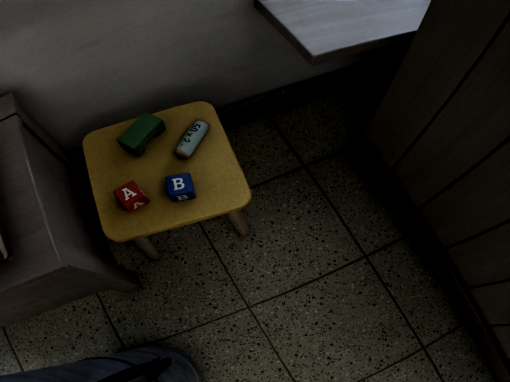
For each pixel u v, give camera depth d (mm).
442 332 853
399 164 858
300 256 935
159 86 821
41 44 557
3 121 569
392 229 958
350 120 1079
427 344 843
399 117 761
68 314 875
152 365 460
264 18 741
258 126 1070
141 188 691
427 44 561
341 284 907
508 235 601
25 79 612
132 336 858
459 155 641
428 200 818
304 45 619
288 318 878
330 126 1071
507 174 542
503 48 422
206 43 750
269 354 845
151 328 867
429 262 908
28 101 668
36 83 636
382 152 904
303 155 1036
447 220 776
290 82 1033
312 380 818
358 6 664
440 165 712
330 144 1049
